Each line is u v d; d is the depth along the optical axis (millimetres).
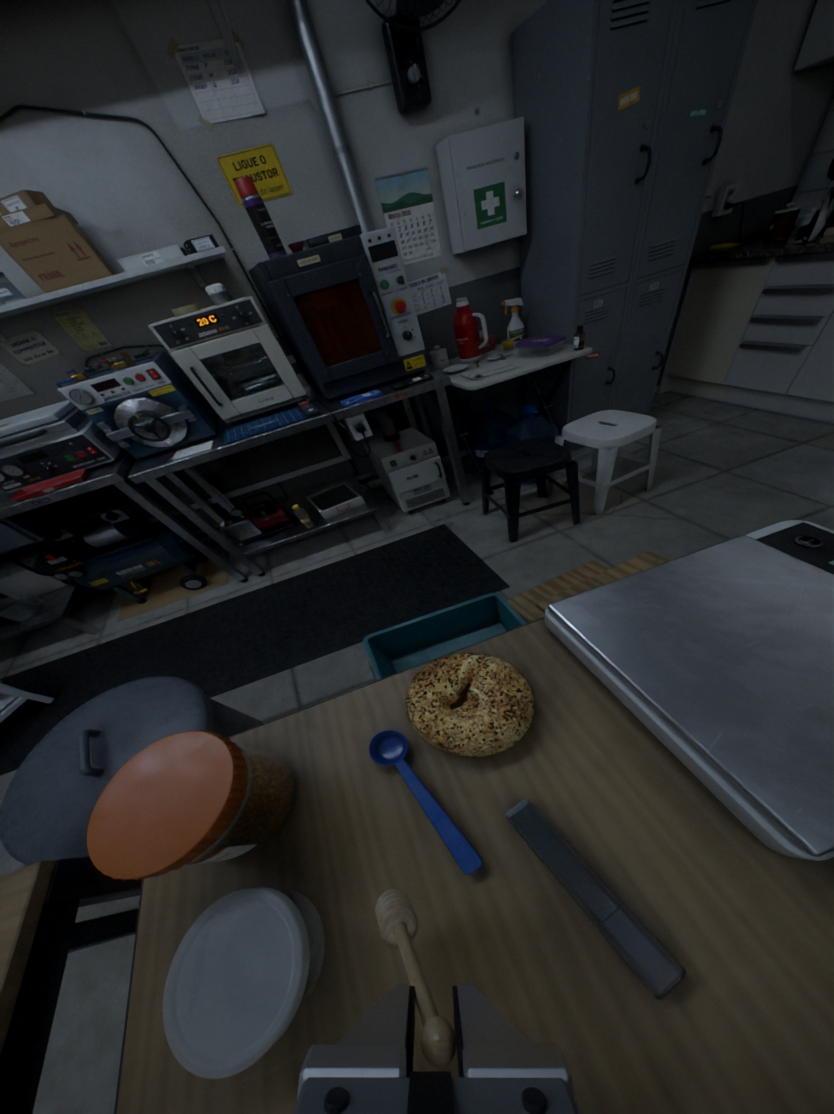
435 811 278
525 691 318
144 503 1448
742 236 1965
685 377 2362
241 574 1900
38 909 299
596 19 1022
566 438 1617
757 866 230
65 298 1265
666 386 2550
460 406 2184
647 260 1549
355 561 1872
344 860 278
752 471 1750
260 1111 201
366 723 356
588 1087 185
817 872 223
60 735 799
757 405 2153
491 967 222
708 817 252
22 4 938
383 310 1296
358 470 2289
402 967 230
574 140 1229
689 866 237
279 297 1178
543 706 332
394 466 1786
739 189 1790
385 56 1173
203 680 1492
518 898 242
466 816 282
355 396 1458
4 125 1054
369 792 309
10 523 1335
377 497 2325
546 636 386
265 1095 205
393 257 1209
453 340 1890
